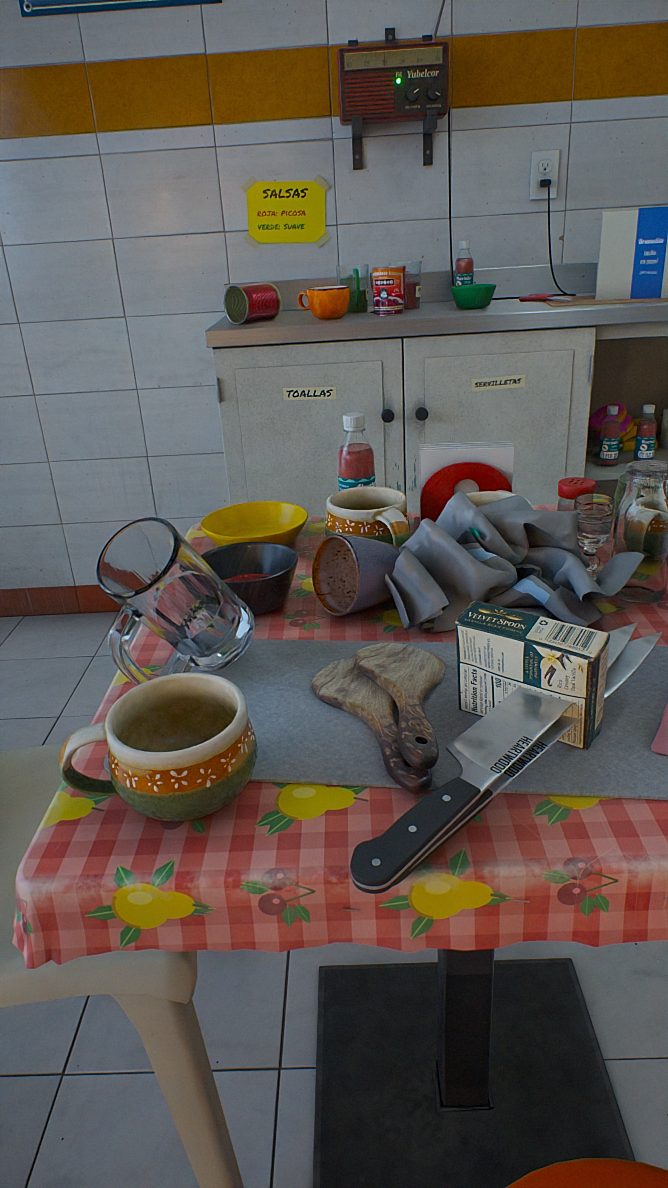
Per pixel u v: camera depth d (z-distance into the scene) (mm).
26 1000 819
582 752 593
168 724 602
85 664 2328
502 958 1319
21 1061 1200
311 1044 1199
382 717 630
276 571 890
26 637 2511
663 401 2331
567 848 508
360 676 695
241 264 2190
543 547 817
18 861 978
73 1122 1112
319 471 2014
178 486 2463
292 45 1975
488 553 783
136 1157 1065
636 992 1247
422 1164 1029
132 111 2038
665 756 583
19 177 2105
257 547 897
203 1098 890
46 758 1160
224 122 2046
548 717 565
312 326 1858
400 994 1259
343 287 1892
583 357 1891
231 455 2001
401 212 2131
